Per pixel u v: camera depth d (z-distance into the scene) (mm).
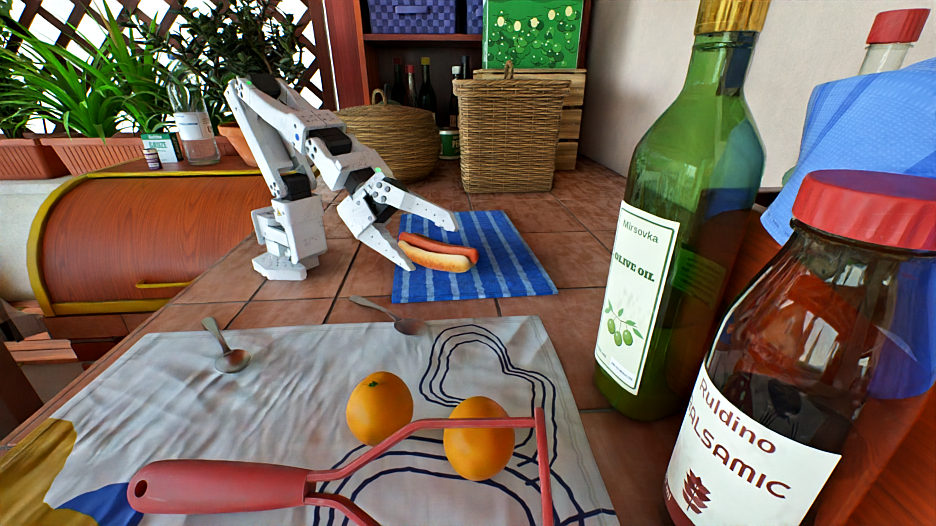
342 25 1399
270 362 369
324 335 408
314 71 1501
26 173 1397
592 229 693
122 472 265
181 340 400
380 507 244
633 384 287
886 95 177
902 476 175
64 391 338
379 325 424
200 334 409
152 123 1400
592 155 1285
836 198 133
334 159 380
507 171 891
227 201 1044
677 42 814
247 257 587
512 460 274
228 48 991
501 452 239
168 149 1237
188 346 391
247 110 450
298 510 243
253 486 222
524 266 549
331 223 724
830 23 498
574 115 1057
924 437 166
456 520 237
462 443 238
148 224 1003
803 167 208
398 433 225
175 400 325
